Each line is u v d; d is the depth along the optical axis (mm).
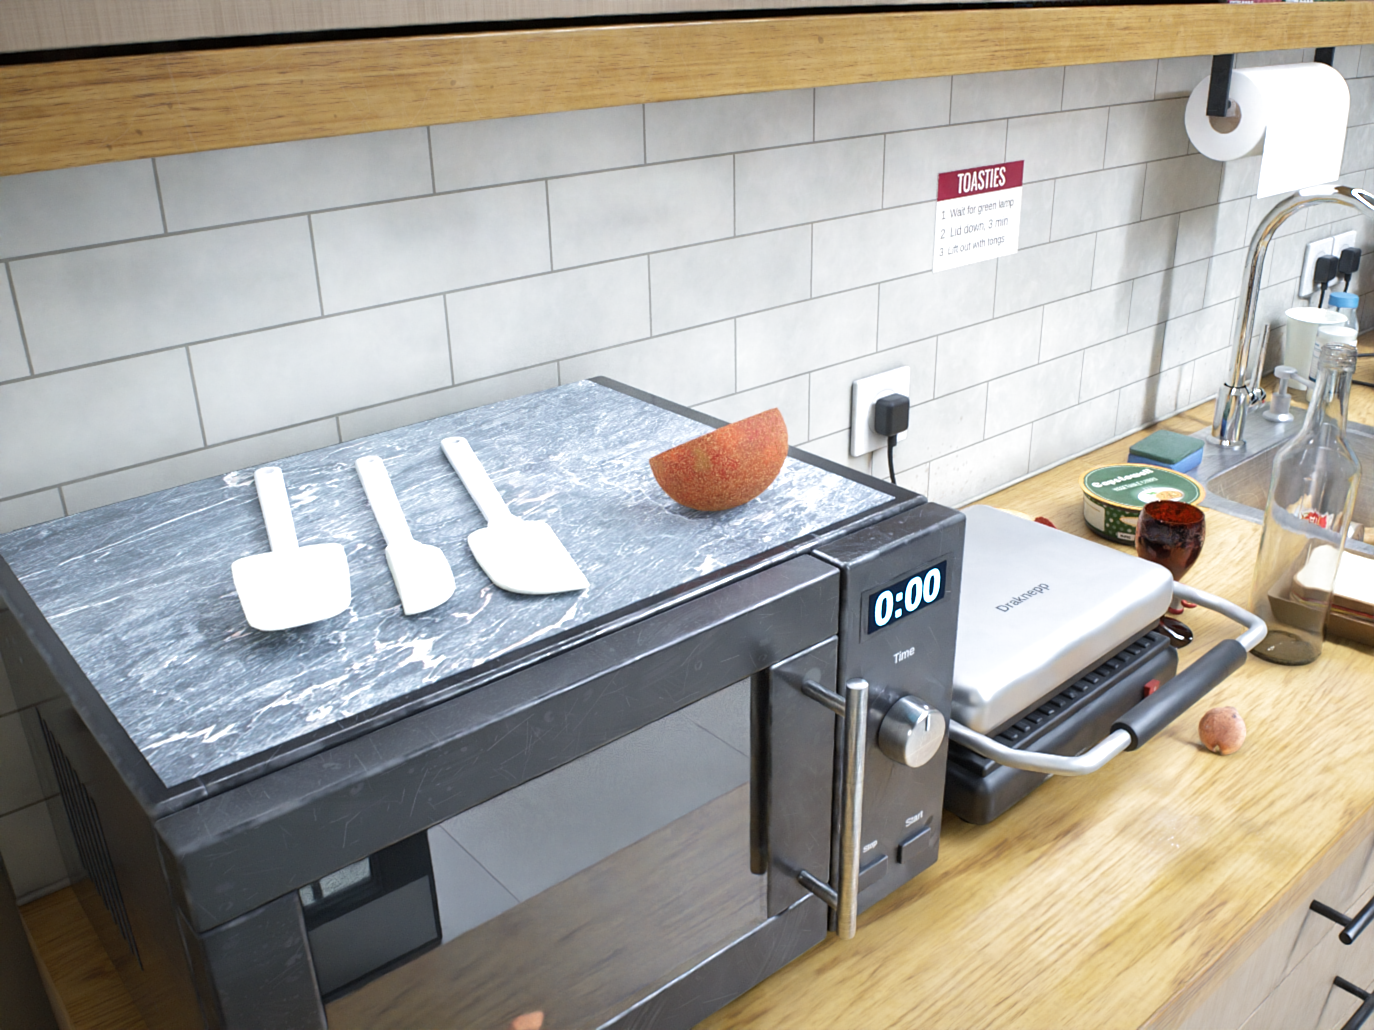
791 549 708
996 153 1319
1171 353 1708
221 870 485
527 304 989
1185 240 1640
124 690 576
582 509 763
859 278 1237
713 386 1151
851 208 1199
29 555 716
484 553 691
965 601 986
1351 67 1818
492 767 564
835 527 734
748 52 755
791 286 1178
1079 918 832
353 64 597
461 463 818
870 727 756
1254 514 1434
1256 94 1377
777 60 772
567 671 592
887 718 759
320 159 841
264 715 555
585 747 599
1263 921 835
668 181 1043
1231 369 1605
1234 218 1713
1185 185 1598
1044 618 958
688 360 1121
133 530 746
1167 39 1050
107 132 533
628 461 836
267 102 576
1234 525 1412
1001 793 895
